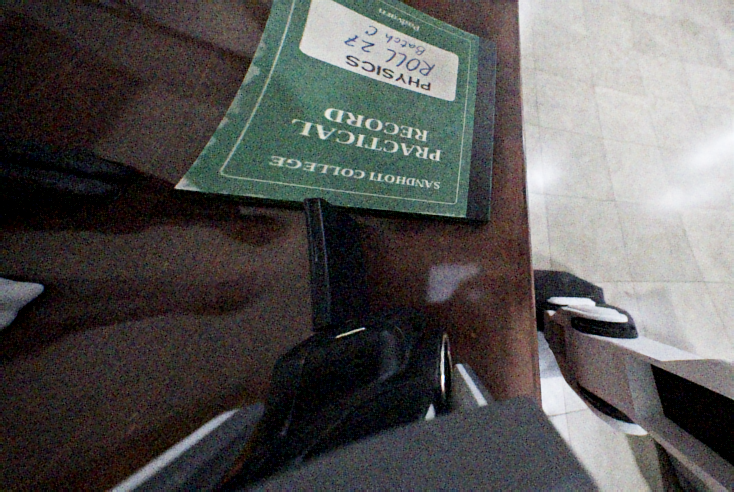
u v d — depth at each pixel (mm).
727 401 274
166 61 182
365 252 171
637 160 1628
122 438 129
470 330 174
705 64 2321
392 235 181
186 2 200
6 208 145
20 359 132
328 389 88
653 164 1662
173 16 194
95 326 137
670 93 2031
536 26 1788
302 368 89
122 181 153
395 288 169
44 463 125
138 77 175
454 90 235
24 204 147
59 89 165
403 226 185
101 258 144
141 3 191
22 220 145
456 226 199
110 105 167
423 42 243
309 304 153
